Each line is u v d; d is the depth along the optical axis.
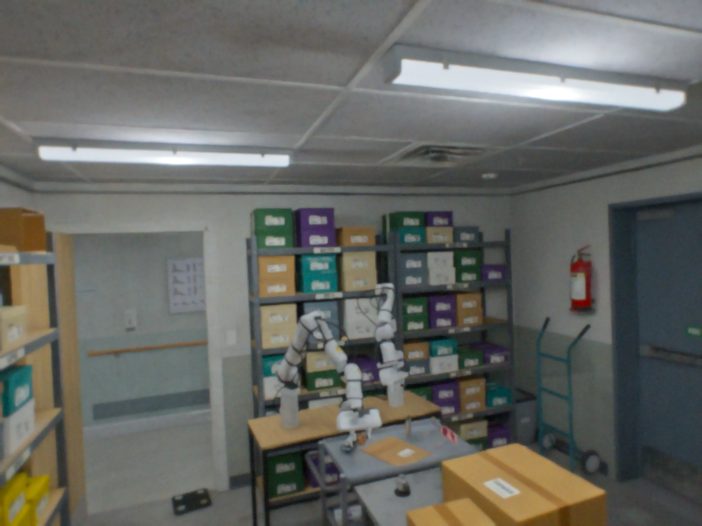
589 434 3.561
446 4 1.027
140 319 4.699
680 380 3.066
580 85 1.434
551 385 3.928
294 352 2.233
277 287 3.154
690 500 3.046
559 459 3.711
